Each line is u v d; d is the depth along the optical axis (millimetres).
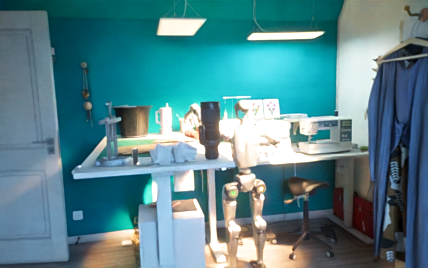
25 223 2981
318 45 3673
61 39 3169
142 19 3289
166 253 2061
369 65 3231
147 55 3335
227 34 3466
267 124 3138
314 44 3663
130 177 3435
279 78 3628
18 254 3011
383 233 1856
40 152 2903
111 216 3441
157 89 3390
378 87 1867
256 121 3370
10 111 2864
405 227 1752
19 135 2888
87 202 3379
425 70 1567
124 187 3434
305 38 3635
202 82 3471
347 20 3533
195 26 2574
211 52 3455
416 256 1648
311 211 3868
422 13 1631
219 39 3456
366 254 3001
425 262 1582
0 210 2966
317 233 3173
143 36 3308
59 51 3177
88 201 3380
